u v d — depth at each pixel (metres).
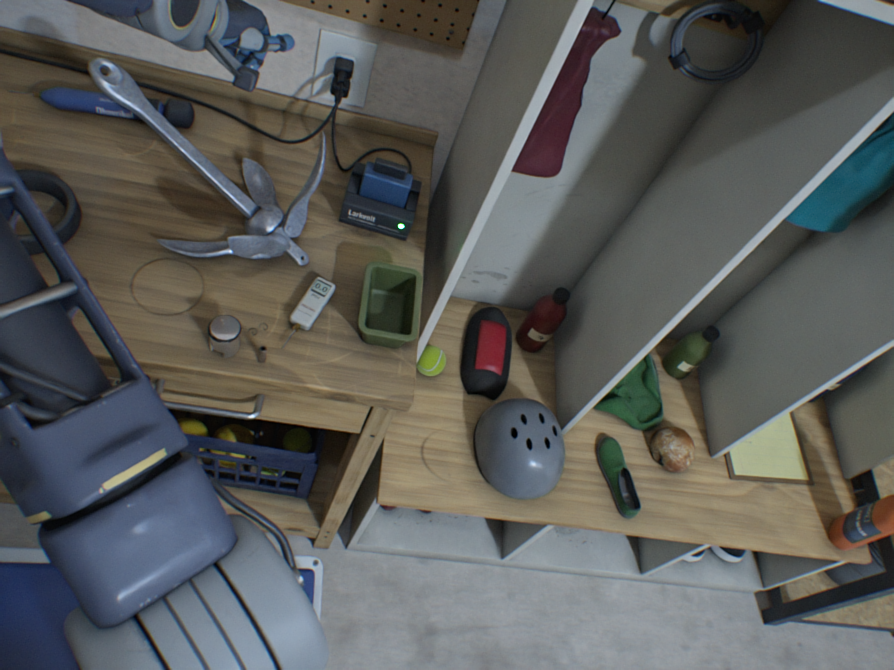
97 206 1.058
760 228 1.009
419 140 1.302
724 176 1.125
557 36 0.771
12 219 0.453
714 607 1.989
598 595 1.914
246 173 1.150
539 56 0.828
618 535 1.934
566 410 1.578
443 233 1.236
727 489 1.657
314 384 1.012
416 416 1.530
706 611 1.977
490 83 1.076
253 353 1.010
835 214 1.313
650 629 1.906
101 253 1.022
